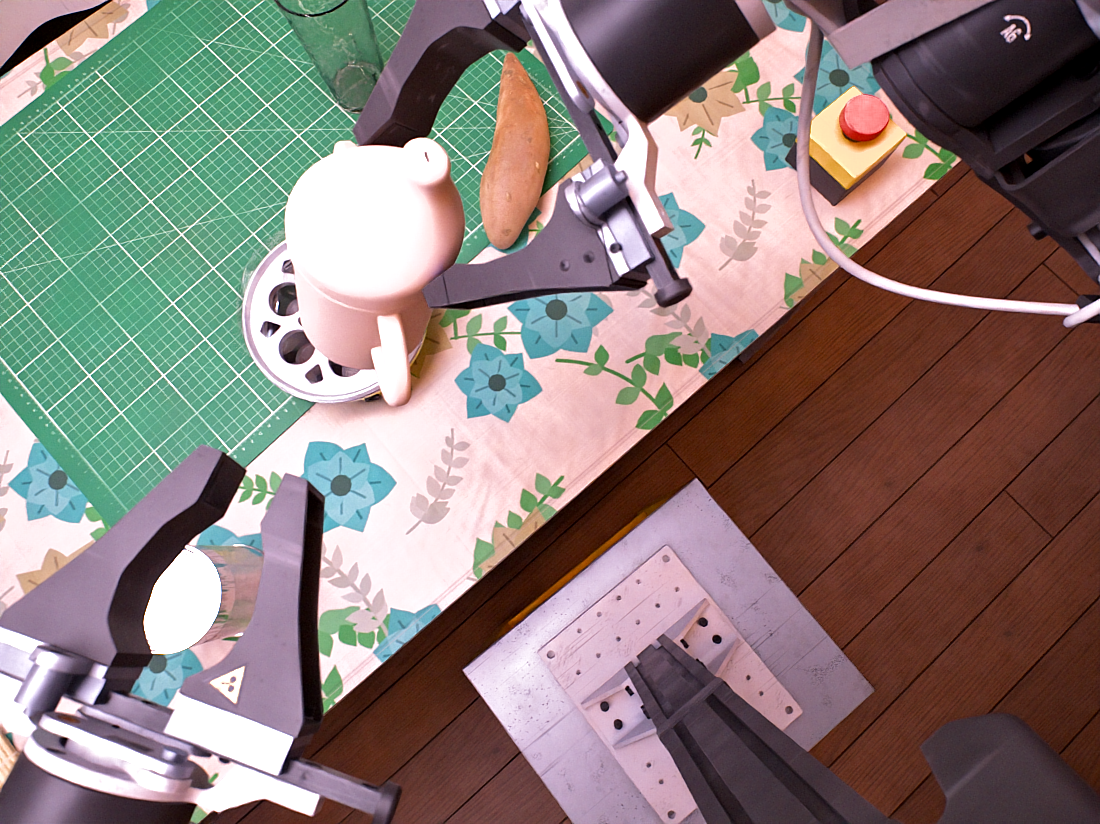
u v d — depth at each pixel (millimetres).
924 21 227
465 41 277
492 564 605
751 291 654
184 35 725
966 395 1358
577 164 686
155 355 650
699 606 801
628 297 655
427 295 282
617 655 810
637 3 215
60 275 669
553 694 812
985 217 1437
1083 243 301
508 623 1152
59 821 196
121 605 239
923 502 1315
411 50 277
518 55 712
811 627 822
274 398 638
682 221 671
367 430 633
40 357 651
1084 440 1334
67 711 585
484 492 618
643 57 222
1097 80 235
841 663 813
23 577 610
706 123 693
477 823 1211
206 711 223
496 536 610
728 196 676
